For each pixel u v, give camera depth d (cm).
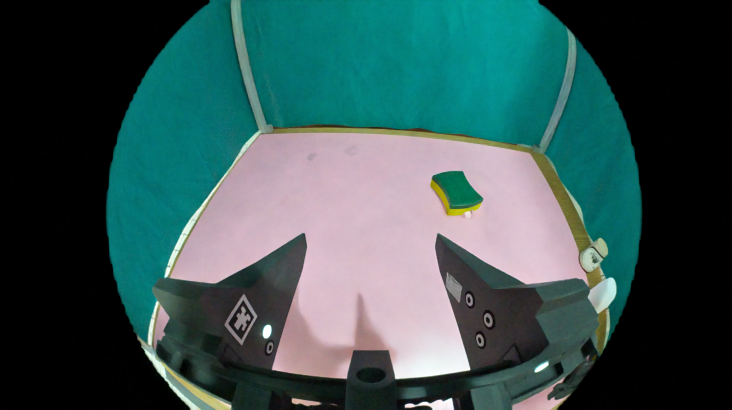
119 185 16.7
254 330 7.1
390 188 41.8
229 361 5.2
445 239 11.5
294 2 32.5
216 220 37.0
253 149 52.4
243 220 37.0
